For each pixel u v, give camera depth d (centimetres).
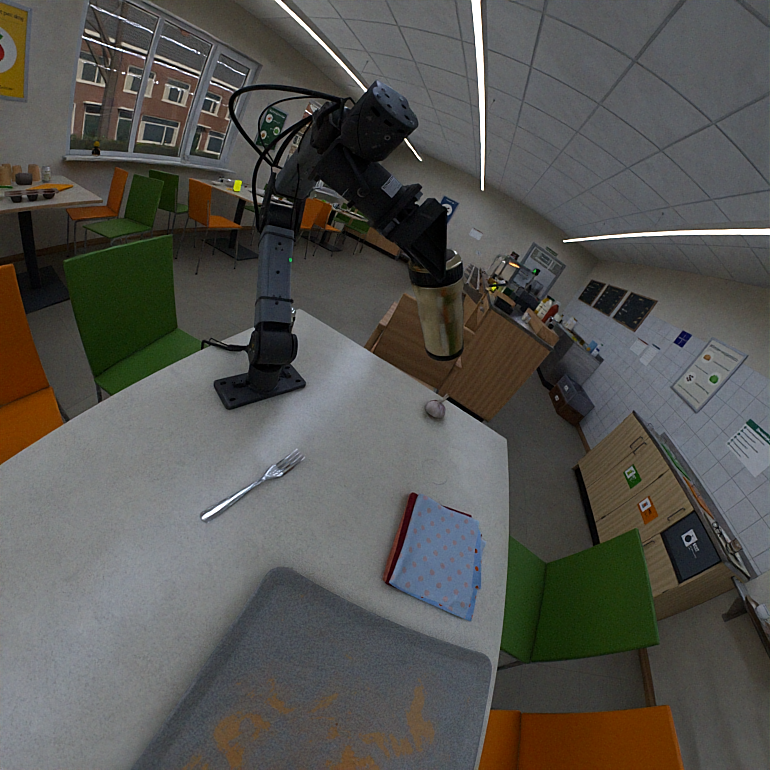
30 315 92.3
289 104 260.3
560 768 18.2
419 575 35.8
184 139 192.5
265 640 22.0
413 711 19.7
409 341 100.6
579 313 495.7
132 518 24.9
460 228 595.4
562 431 300.6
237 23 122.7
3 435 31.5
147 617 17.8
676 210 142.9
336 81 274.1
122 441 31.0
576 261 523.2
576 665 80.4
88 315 50.5
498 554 45.3
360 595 31.4
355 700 19.5
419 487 51.4
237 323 185.5
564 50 77.7
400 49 153.0
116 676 11.4
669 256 223.8
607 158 159.8
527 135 216.9
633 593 41.8
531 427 266.4
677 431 169.0
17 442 33.5
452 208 578.3
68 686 7.9
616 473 176.3
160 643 16.5
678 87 49.8
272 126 268.8
